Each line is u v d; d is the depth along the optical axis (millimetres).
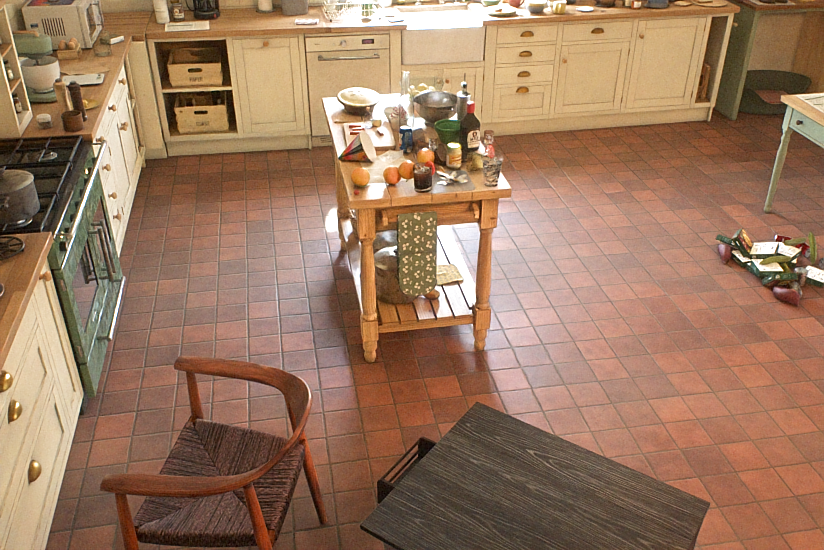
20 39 4144
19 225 3176
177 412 3574
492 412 2679
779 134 6400
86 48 5144
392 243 4348
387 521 2286
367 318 3732
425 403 3624
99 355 3649
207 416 3551
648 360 3907
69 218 3375
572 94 6288
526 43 6002
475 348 3968
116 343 4011
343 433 3456
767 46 7009
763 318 4218
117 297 3914
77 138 3921
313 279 4532
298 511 3091
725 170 5813
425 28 5789
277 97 5882
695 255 4775
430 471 2449
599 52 6151
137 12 5934
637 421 3534
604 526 2277
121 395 3673
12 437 2591
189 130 5926
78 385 3407
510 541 2229
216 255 4758
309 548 2945
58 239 3179
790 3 6254
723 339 4058
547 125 6431
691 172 5785
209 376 3789
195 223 5101
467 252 4802
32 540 2687
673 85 6406
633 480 2426
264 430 3473
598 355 3938
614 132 6447
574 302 4339
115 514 3082
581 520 2294
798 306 4315
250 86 5807
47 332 3041
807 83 6837
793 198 5425
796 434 3473
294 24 5691
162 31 5500
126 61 5411
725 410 3602
